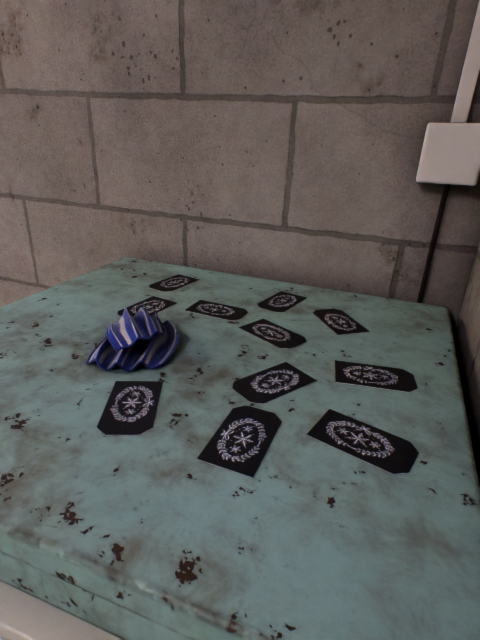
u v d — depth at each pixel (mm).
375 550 290
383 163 690
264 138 743
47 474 340
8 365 488
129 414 412
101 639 300
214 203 820
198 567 274
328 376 491
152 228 890
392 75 644
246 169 774
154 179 847
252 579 268
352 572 275
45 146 912
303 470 354
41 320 600
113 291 715
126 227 912
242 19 690
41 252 1025
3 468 345
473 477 355
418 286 739
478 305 594
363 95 667
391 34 628
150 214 880
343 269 776
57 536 291
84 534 293
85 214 939
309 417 419
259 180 772
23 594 326
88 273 795
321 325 620
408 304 710
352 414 427
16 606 318
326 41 659
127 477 340
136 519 305
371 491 336
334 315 654
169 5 722
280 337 578
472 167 612
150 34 750
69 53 817
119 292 711
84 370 484
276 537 295
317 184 738
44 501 317
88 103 840
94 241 957
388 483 345
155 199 863
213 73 735
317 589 264
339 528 304
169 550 284
